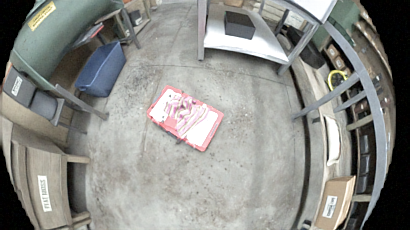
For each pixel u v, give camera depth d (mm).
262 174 681
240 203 614
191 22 1339
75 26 275
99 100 890
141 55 1081
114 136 772
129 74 986
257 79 961
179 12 1524
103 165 682
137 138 773
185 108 677
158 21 1400
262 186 649
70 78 708
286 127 801
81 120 813
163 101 767
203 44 830
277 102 881
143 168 699
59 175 304
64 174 350
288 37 845
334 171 358
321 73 1112
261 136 780
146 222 545
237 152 744
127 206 581
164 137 779
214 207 611
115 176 661
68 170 605
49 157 252
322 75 1097
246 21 753
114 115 834
